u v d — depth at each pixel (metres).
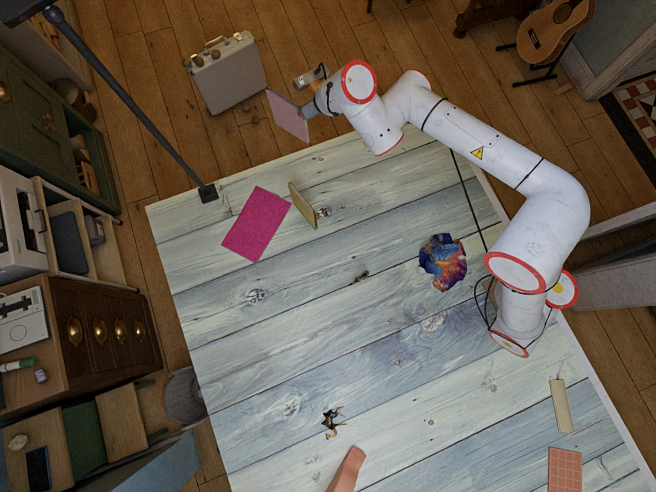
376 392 1.066
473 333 1.118
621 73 1.987
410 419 1.050
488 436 1.045
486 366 1.094
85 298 1.353
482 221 1.214
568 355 1.110
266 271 1.149
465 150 0.699
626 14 1.840
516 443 1.042
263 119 2.115
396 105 0.705
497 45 2.302
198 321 1.103
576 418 1.064
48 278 1.197
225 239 1.166
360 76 0.649
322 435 1.032
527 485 1.015
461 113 0.692
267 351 1.087
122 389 1.508
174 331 1.795
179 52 2.217
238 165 2.035
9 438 1.246
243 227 1.179
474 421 1.054
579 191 0.614
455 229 1.204
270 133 2.093
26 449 1.239
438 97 0.709
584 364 1.107
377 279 1.153
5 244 1.137
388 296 1.140
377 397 1.063
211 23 2.280
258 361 1.078
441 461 1.024
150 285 1.849
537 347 1.113
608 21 1.936
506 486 1.013
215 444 1.671
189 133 2.078
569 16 1.885
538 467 1.028
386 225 1.200
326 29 2.295
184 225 1.180
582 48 2.130
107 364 1.340
